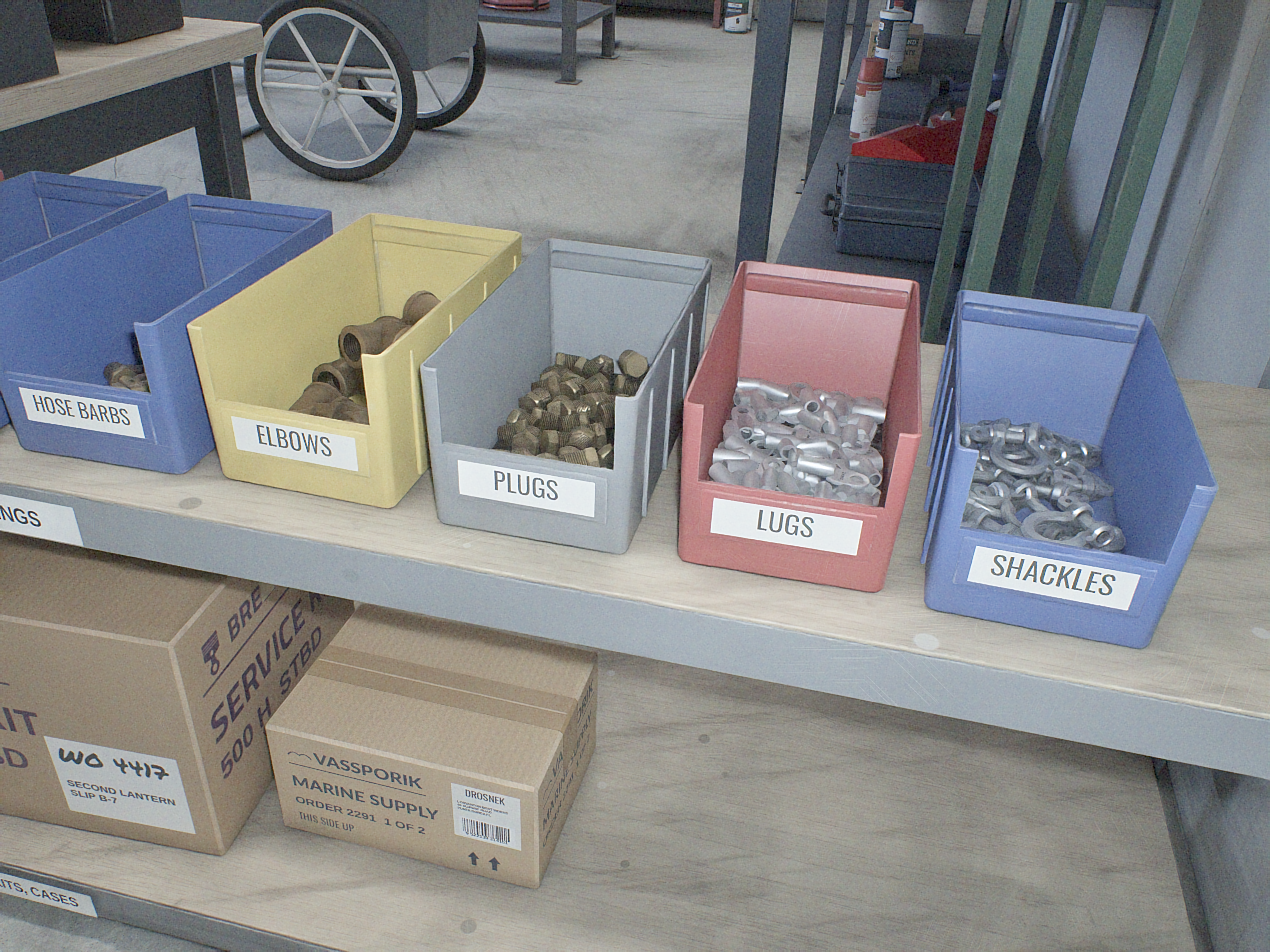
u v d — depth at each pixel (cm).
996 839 99.8
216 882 91.9
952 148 242.8
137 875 92.1
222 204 84.6
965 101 328.5
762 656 60.3
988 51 140.6
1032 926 91.9
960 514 56.8
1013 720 58.4
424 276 84.3
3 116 117.3
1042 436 76.1
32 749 90.8
